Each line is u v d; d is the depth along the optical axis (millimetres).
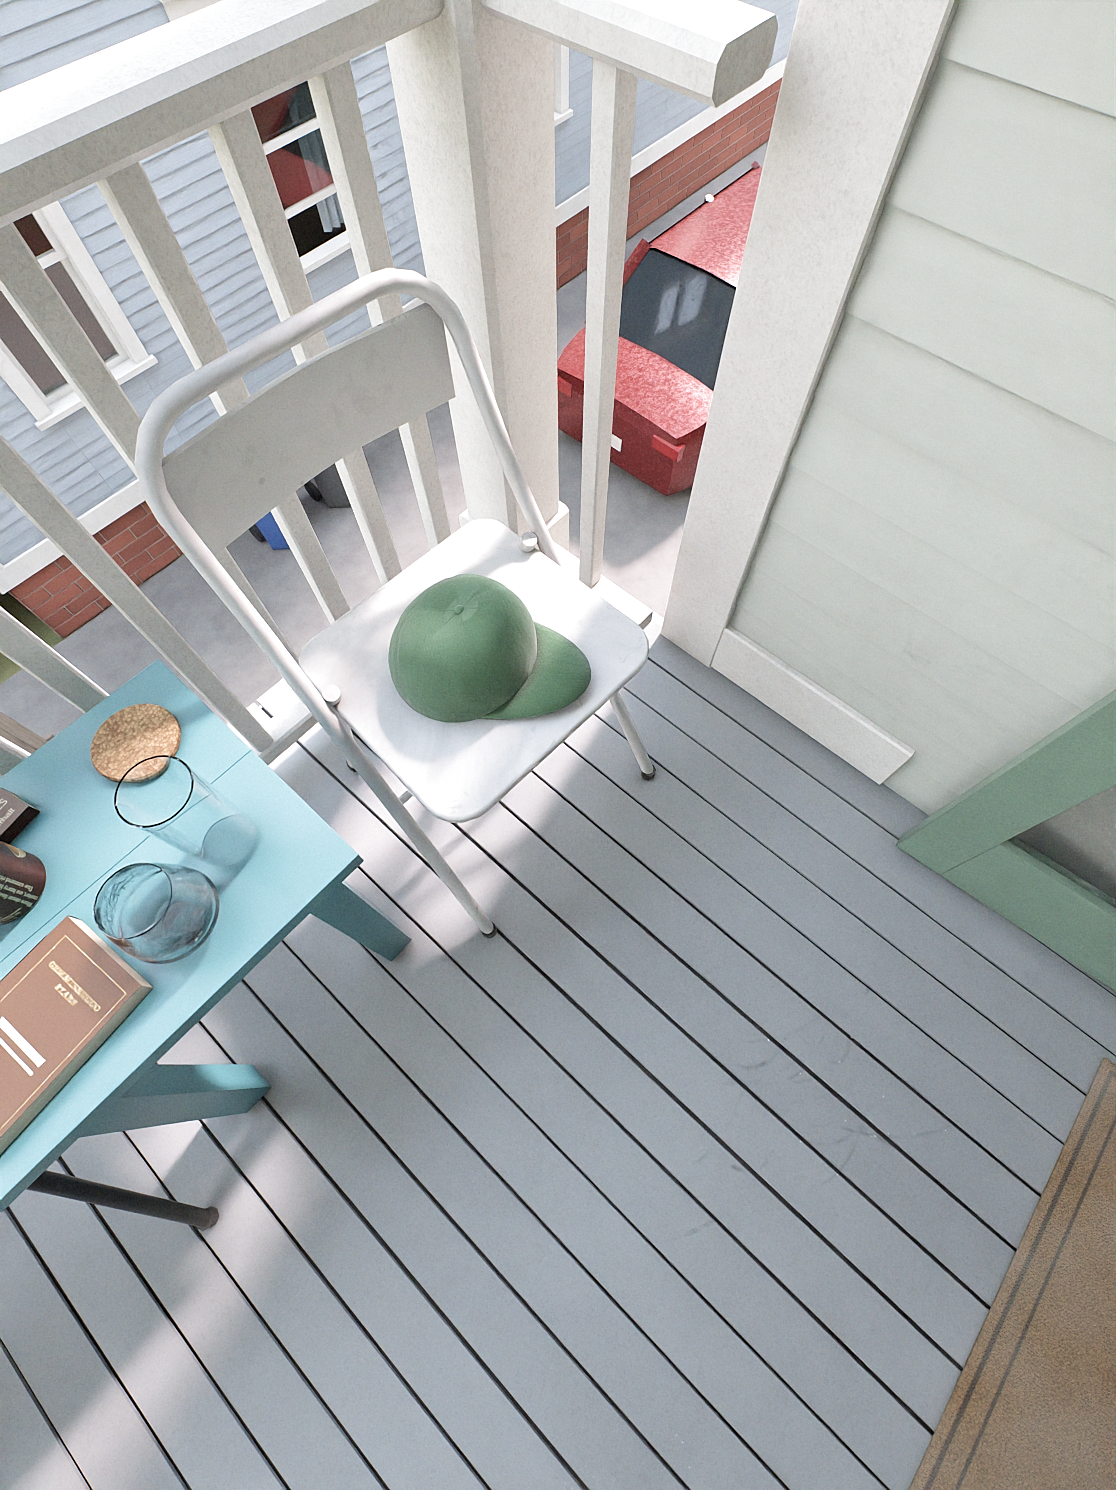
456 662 780
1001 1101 1073
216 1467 899
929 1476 887
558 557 986
